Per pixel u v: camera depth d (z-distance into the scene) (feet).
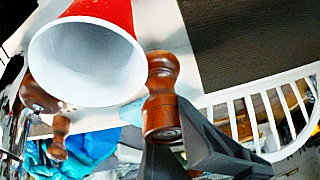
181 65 0.865
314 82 5.072
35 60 0.316
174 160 0.605
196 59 0.824
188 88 1.028
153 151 0.585
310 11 0.524
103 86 0.457
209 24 0.659
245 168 0.378
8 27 0.476
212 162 0.337
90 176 6.334
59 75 0.408
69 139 1.692
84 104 0.436
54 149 1.041
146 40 0.727
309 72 0.952
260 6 0.565
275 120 8.645
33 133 1.532
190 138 0.396
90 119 1.284
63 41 0.430
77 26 0.500
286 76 0.982
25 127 0.538
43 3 0.509
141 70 0.372
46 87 0.371
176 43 0.749
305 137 1.012
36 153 1.862
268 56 0.812
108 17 0.287
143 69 0.356
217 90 1.051
